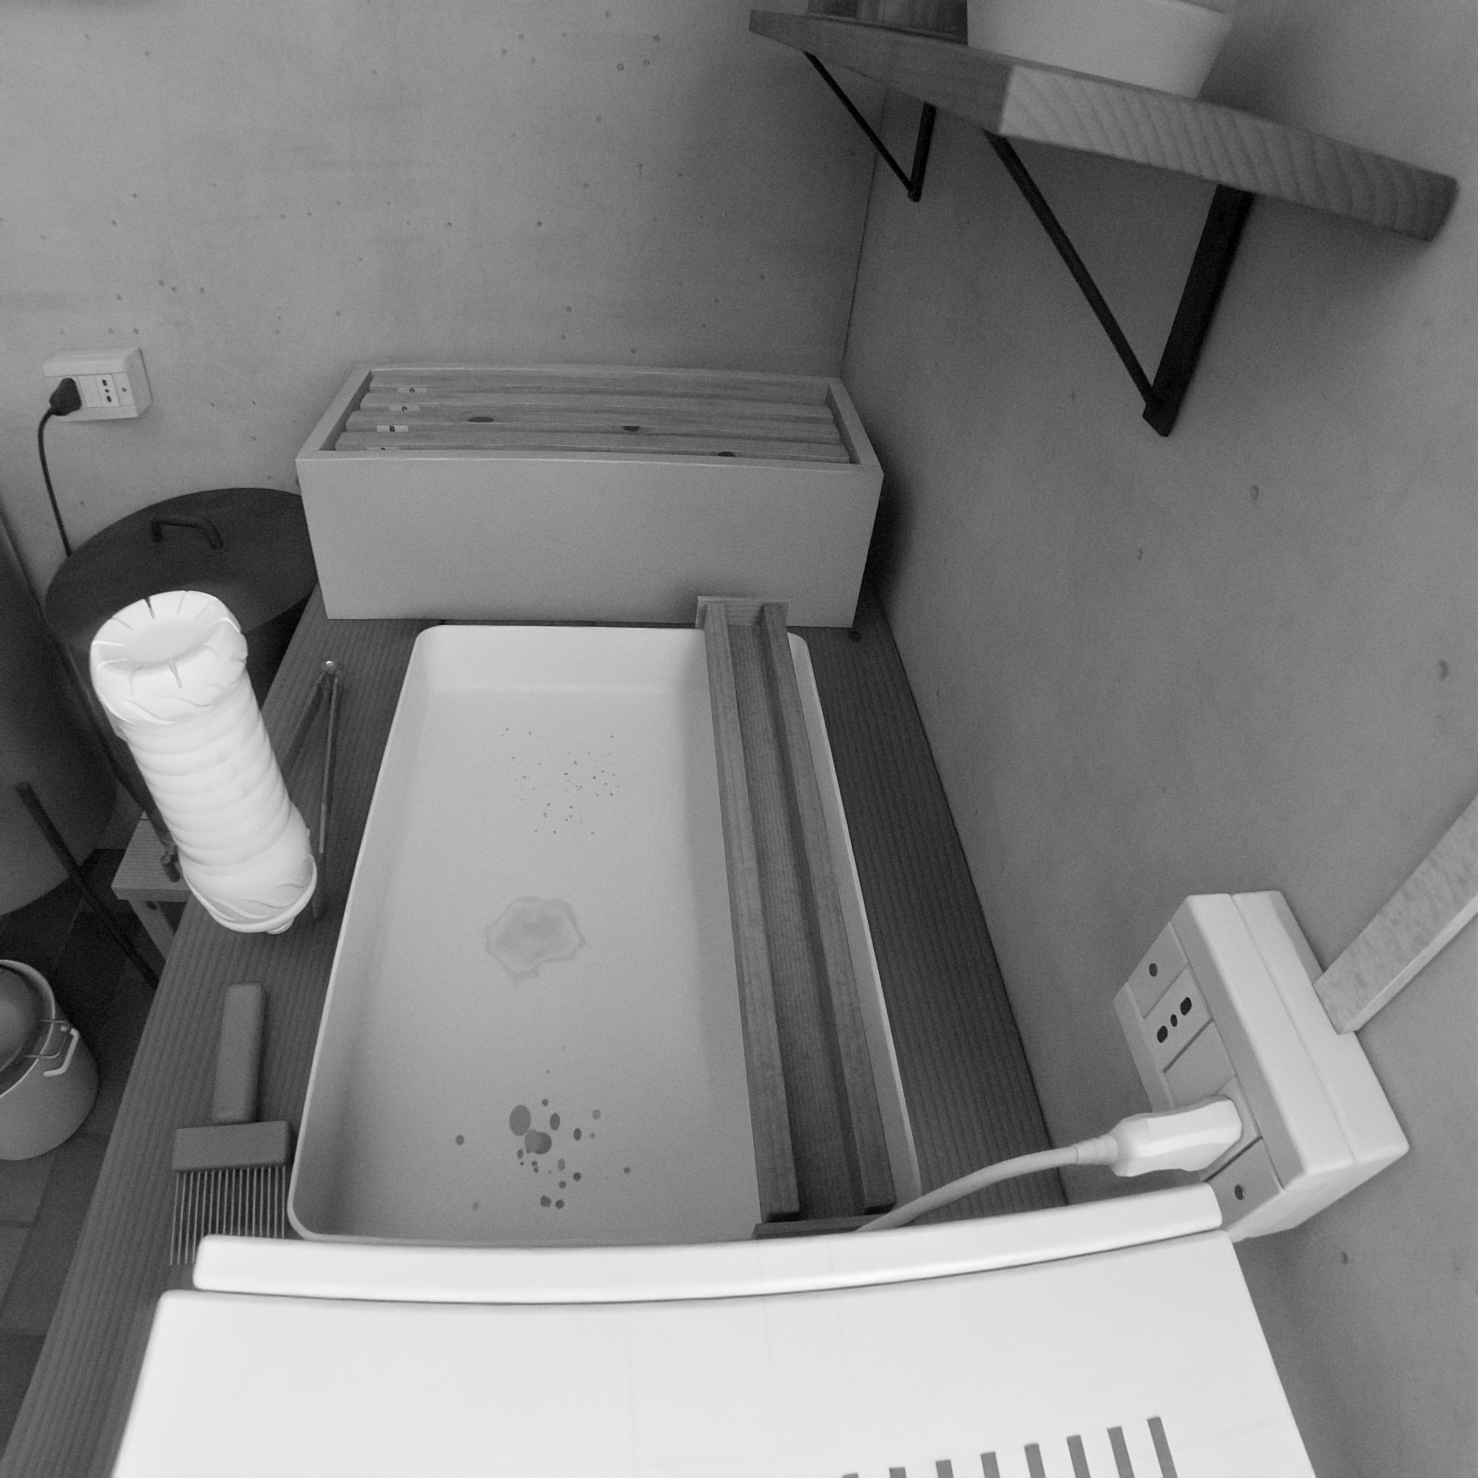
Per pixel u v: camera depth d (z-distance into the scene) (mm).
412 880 643
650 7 837
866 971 568
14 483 1104
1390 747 297
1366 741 309
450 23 823
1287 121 325
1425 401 272
